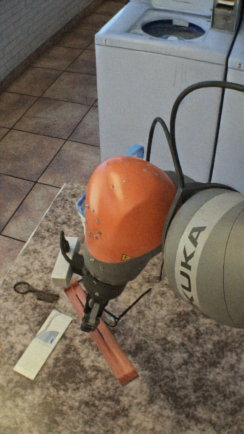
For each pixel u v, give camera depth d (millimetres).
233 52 1960
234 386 908
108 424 858
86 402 893
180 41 2035
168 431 844
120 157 592
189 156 2410
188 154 2403
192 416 865
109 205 565
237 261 401
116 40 2076
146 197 556
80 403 891
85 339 1000
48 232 1227
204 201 463
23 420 862
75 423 860
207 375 930
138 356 968
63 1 4045
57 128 3110
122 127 2437
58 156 2891
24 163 2851
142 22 2278
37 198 2624
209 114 2184
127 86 2242
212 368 941
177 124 2295
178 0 2316
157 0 2355
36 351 974
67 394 906
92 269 676
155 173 588
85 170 2789
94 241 625
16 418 865
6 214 2537
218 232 420
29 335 1006
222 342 985
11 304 1066
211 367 943
